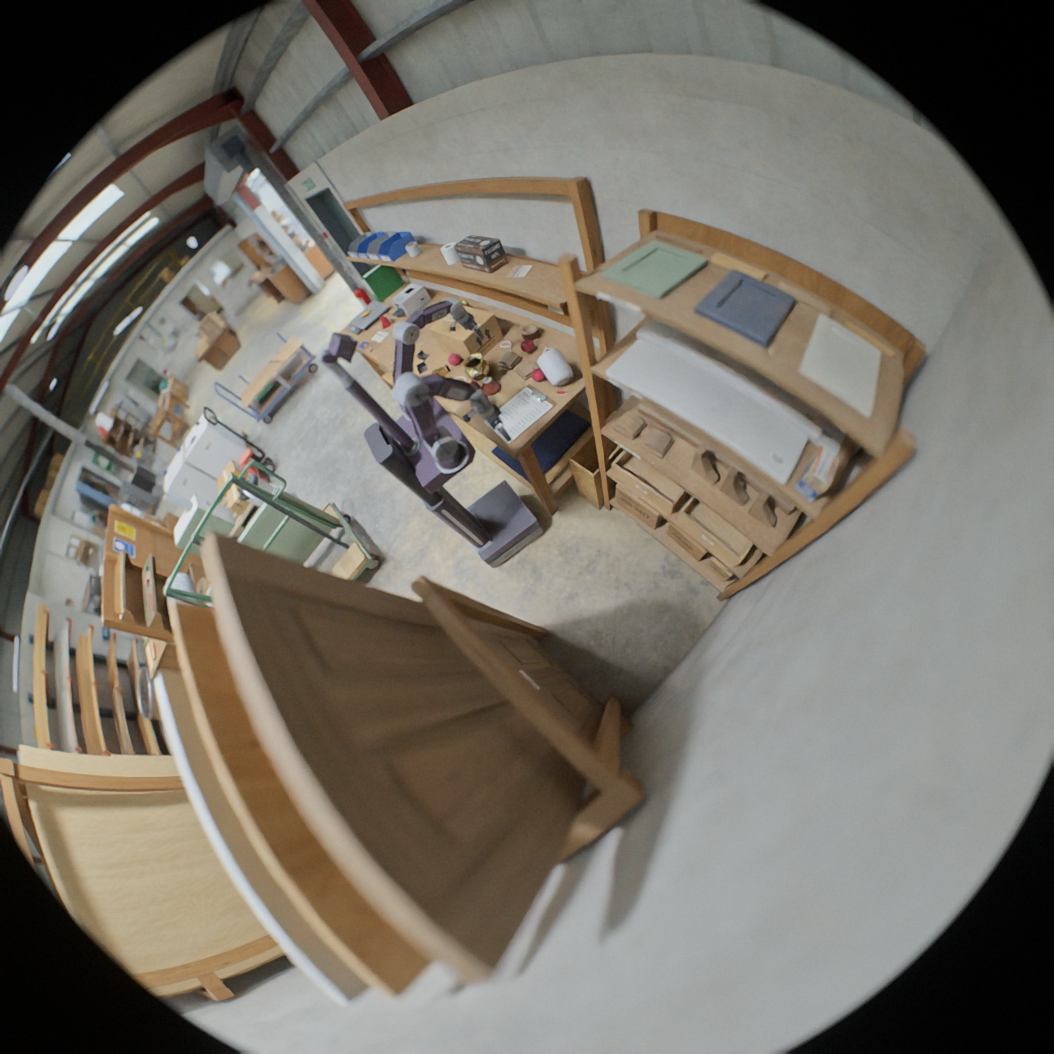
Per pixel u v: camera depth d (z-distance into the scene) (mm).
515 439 1732
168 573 2826
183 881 568
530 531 2354
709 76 252
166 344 6358
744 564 1555
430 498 1677
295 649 465
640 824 557
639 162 684
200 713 370
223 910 598
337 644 578
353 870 243
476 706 796
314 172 1673
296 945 206
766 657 725
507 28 337
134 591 2161
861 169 216
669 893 278
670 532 2032
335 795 298
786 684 519
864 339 560
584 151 753
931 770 99
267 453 3942
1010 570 95
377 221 2026
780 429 906
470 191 1173
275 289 6071
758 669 718
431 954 187
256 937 584
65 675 1686
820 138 228
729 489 1254
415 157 1166
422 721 576
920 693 172
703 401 1012
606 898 367
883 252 358
